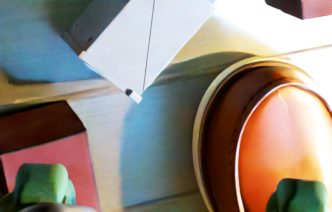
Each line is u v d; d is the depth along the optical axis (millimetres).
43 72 460
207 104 490
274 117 474
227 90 484
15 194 234
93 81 474
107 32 418
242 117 470
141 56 431
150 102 494
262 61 489
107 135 491
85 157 431
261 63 485
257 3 497
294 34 515
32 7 444
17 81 456
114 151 497
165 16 427
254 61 487
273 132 477
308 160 491
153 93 492
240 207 487
